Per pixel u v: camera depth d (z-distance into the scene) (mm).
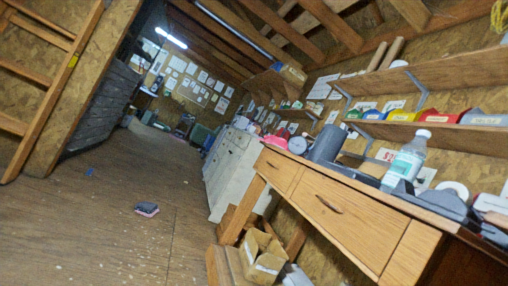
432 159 1089
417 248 402
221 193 1917
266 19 2342
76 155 1810
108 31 1274
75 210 1193
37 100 1228
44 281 774
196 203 2148
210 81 6126
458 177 961
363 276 1111
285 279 1181
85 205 1274
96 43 1266
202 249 1455
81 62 1260
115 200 1481
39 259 838
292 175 885
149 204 1578
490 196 602
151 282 1000
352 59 2180
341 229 563
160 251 1228
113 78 1674
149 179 2119
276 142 1176
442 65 1045
